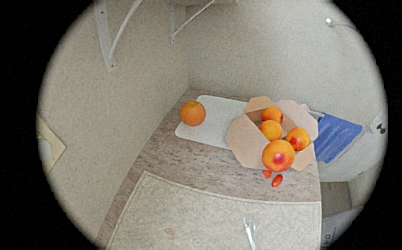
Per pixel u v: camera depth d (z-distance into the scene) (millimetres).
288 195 260
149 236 176
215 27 398
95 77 160
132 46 222
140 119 334
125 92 254
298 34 324
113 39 163
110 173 230
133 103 292
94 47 131
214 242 182
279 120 390
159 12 243
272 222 210
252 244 169
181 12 338
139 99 312
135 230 180
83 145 157
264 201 255
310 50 349
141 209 225
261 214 230
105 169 215
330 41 282
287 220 207
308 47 344
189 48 486
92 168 176
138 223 196
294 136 317
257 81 525
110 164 232
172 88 479
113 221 182
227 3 293
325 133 493
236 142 354
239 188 287
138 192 257
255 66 480
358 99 373
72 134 131
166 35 326
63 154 111
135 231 178
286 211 226
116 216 195
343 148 504
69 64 98
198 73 567
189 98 560
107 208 200
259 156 309
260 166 293
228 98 568
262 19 330
